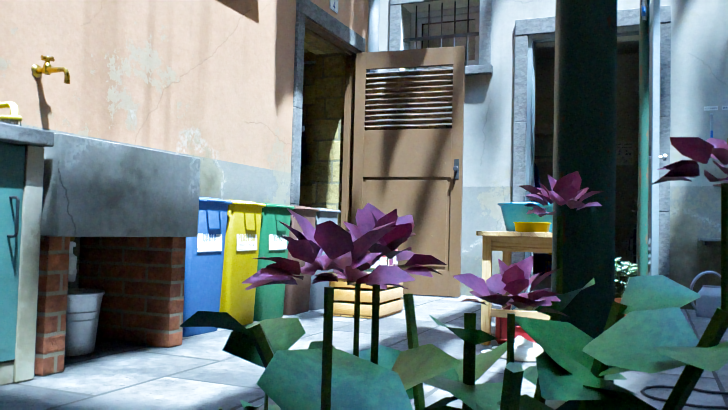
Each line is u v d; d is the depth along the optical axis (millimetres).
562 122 535
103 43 3150
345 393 248
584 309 517
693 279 4965
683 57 5067
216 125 3966
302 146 6201
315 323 3683
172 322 2831
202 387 2142
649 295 325
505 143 5554
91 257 2996
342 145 5850
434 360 286
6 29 2678
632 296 329
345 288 4231
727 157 255
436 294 5425
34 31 2799
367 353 436
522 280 293
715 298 4441
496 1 5644
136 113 3353
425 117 5557
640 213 3439
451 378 378
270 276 226
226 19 4051
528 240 3057
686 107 5042
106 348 2774
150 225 2630
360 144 5699
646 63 3464
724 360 237
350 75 5810
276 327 342
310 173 6240
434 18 6113
